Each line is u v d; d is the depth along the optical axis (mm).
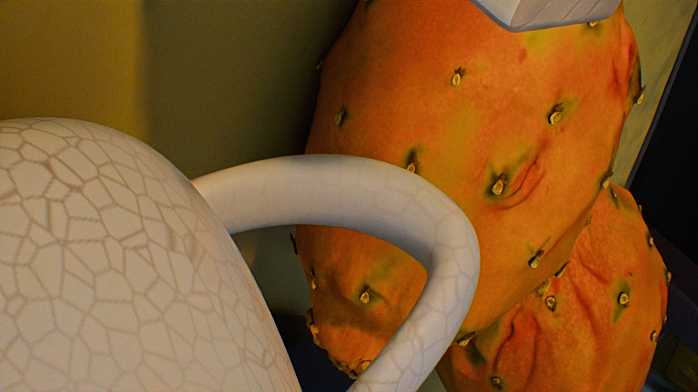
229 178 330
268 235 433
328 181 331
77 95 341
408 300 395
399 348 316
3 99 323
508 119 377
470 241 326
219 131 390
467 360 494
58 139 284
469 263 325
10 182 272
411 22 383
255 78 390
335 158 332
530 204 385
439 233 326
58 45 328
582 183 391
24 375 257
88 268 269
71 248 270
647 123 615
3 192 270
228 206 332
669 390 3307
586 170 391
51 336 261
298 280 460
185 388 271
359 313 402
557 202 389
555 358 486
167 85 364
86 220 274
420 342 318
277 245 440
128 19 341
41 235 268
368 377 314
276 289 452
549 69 377
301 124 418
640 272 498
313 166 331
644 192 3437
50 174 276
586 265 480
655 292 509
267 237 434
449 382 503
